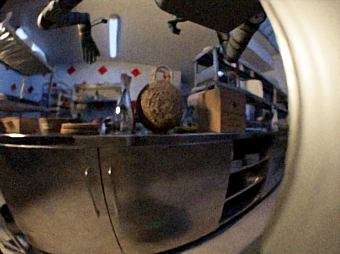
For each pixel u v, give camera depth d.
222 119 0.630
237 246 0.575
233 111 0.668
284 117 2.249
